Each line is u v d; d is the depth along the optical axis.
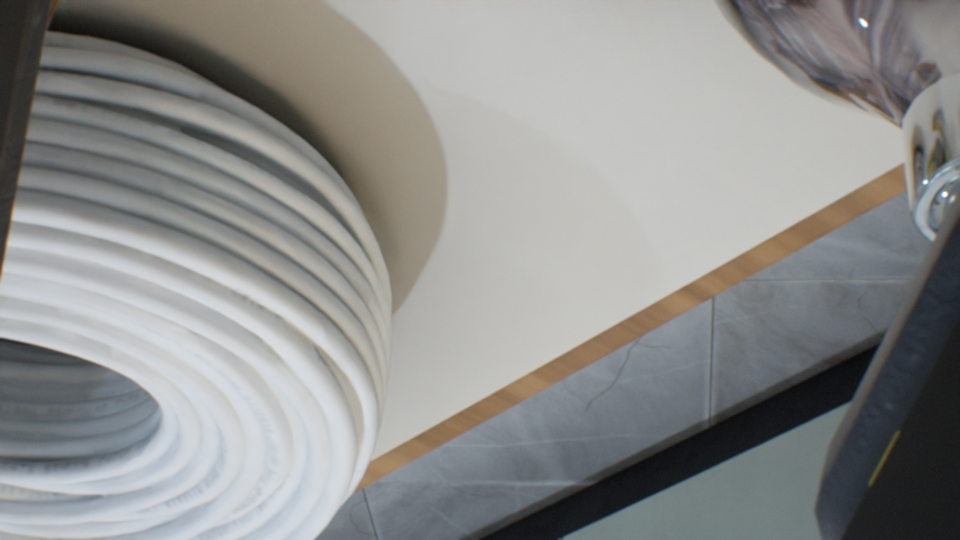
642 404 2.258
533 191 0.431
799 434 2.088
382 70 0.399
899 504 0.070
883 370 0.073
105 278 0.372
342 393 0.408
